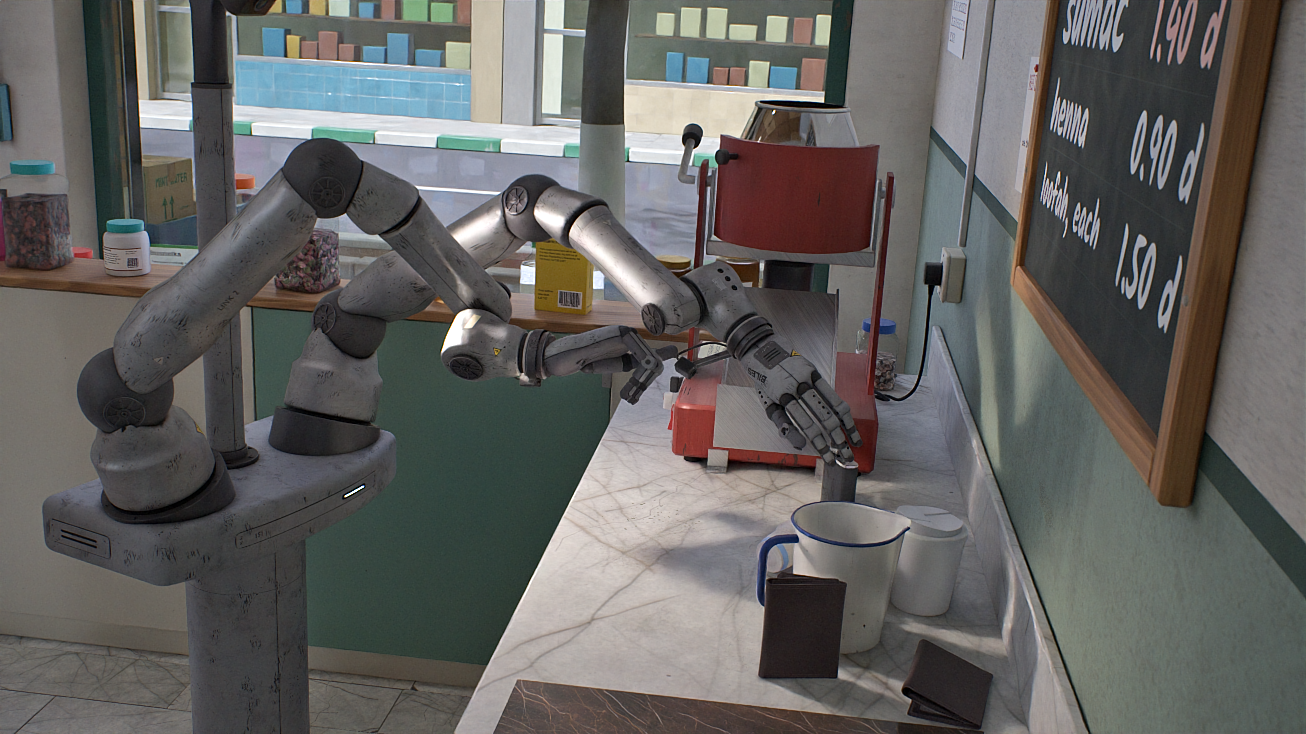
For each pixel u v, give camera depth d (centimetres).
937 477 193.5
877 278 200.4
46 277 268.0
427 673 285.3
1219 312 83.1
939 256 257.3
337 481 183.3
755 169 188.3
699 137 211.4
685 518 173.1
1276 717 69.9
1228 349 82.6
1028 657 129.1
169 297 154.2
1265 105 79.6
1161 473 86.9
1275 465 73.0
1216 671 79.7
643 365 161.1
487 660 279.3
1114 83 114.3
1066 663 119.5
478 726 122.0
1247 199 81.4
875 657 139.0
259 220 152.0
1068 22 137.7
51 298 269.0
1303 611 67.5
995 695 132.7
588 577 154.2
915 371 286.2
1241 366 79.9
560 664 134.0
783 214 188.0
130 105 360.9
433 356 262.0
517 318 256.6
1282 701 69.2
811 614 131.8
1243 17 78.4
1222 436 82.3
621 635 140.7
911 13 293.4
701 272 168.9
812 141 188.1
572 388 260.2
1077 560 118.6
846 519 145.5
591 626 142.3
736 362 188.7
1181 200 91.0
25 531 284.8
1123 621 101.5
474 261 166.0
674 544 164.8
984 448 178.9
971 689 130.8
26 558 286.6
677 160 1174.0
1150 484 89.3
